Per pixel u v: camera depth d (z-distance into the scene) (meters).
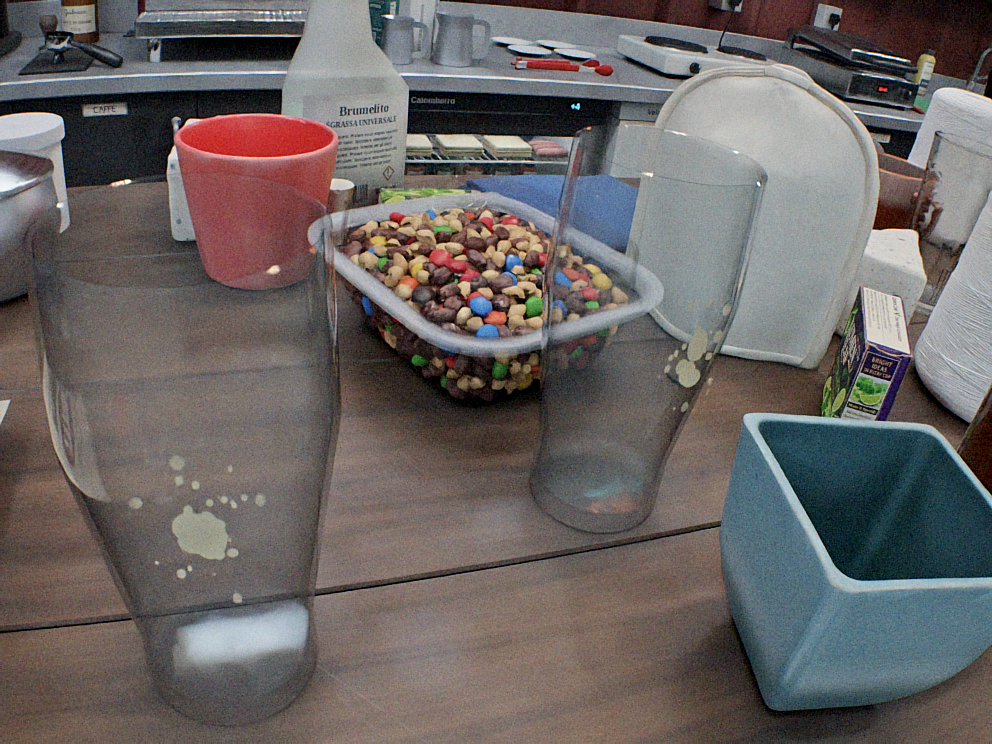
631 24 2.362
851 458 0.283
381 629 0.283
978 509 0.249
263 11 1.675
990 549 0.240
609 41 2.374
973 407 0.443
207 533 0.177
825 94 0.418
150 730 0.233
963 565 0.252
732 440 0.414
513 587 0.308
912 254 0.518
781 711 0.268
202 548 0.179
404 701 0.257
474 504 0.348
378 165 0.597
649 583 0.318
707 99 0.461
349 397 0.407
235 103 1.577
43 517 0.305
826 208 0.432
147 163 1.583
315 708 0.250
